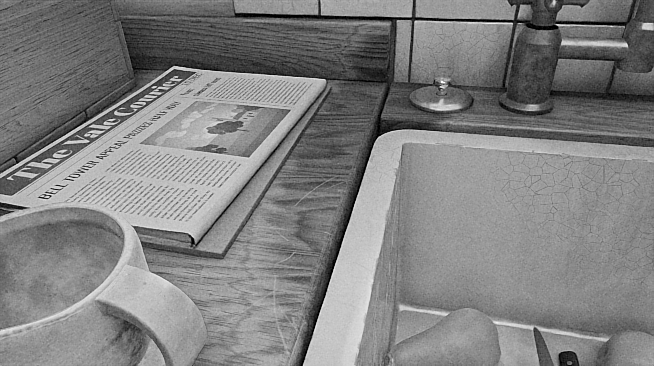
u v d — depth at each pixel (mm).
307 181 387
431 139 466
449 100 502
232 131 432
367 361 312
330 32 549
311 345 264
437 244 521
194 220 316
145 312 177
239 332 259
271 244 321
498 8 503
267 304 275
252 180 380
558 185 451
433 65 552
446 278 543
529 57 459
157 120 461
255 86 525
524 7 497
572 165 438
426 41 539
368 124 473
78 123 491
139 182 364
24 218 225
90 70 502
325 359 256
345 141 443
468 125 472
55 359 170
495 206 479
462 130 476
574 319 530
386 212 367
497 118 478
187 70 577
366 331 290
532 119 474
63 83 466
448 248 520
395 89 553
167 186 357
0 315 231
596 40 449
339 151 427
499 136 467
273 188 380
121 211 332
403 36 543
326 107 511
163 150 407
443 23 525
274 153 416
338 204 358
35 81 432
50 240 237
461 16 516
